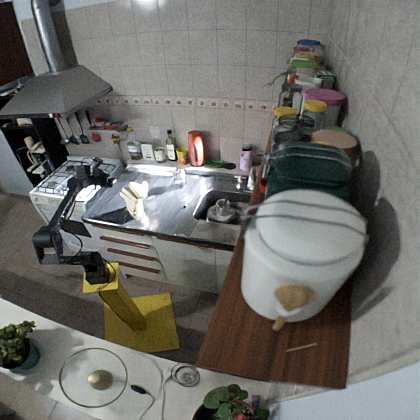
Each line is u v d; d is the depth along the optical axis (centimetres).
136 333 185.8
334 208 26.6
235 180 185.9
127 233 167.1
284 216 26.0
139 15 130.1
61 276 226.4
